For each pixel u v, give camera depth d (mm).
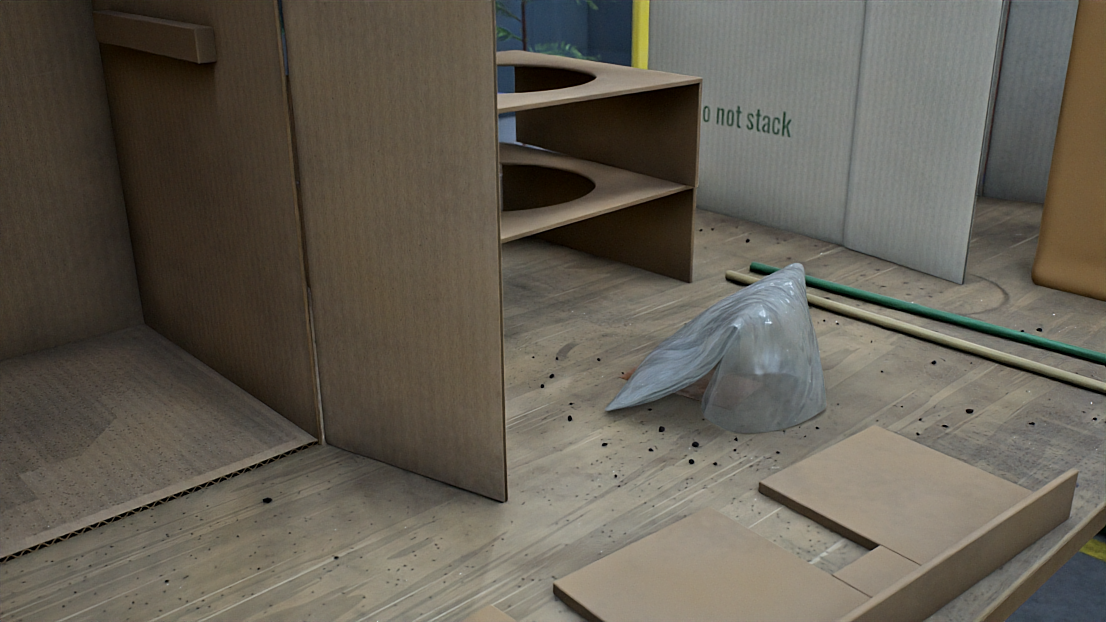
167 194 714
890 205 939
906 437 639
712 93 1076
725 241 1019
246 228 631
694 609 472
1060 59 1084
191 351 755
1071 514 556
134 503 567
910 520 540
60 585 505
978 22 828
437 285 545
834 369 734
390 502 573
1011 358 733
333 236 575
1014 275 918
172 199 710
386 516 560
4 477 593
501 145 1019
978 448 625
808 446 629
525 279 918
